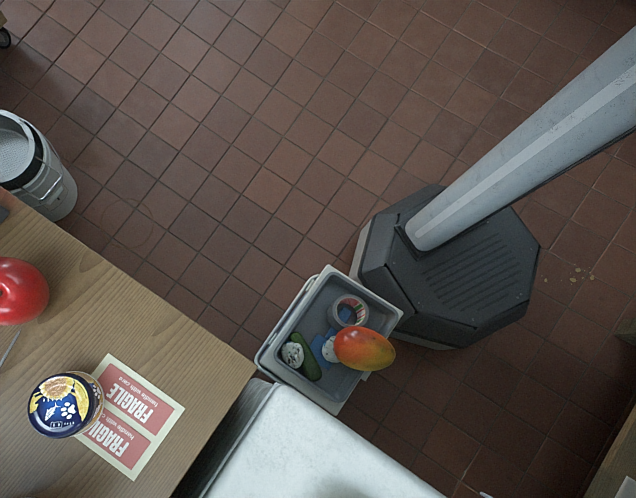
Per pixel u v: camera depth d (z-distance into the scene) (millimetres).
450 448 1253
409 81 1468
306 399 452
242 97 1460
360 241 1266
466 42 1491
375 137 1436
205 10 1515
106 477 405
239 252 1362
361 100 1456
